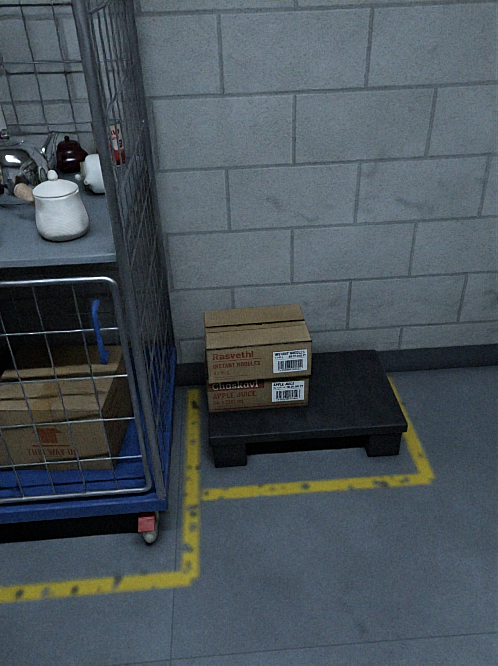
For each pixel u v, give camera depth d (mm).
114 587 1482
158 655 1338
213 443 1736
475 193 1830
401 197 1819
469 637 1356
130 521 1651
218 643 1357
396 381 2148
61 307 1944
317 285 1969
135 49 1497
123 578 1502
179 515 1664
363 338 2104
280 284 1957
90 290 1917
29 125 1587
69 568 1532
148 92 1598
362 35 1561
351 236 1879
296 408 1823
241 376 1716
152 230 1639
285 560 1533
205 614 1416
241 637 1367
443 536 1584
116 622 1406
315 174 1758
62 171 1538
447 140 1732
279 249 1885
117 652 1347
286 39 1552
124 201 1350
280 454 1853
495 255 1957
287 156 1722
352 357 2042
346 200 1810
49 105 1599
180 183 1742
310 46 1566
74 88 1580
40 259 1109
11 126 1622
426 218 1864
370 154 1737
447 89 1653
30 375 1548
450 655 1324
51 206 1122
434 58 1606
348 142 1713
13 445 1499
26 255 1119
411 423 1958
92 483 1504
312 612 1413
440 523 1620
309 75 1605
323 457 1838
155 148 1681
